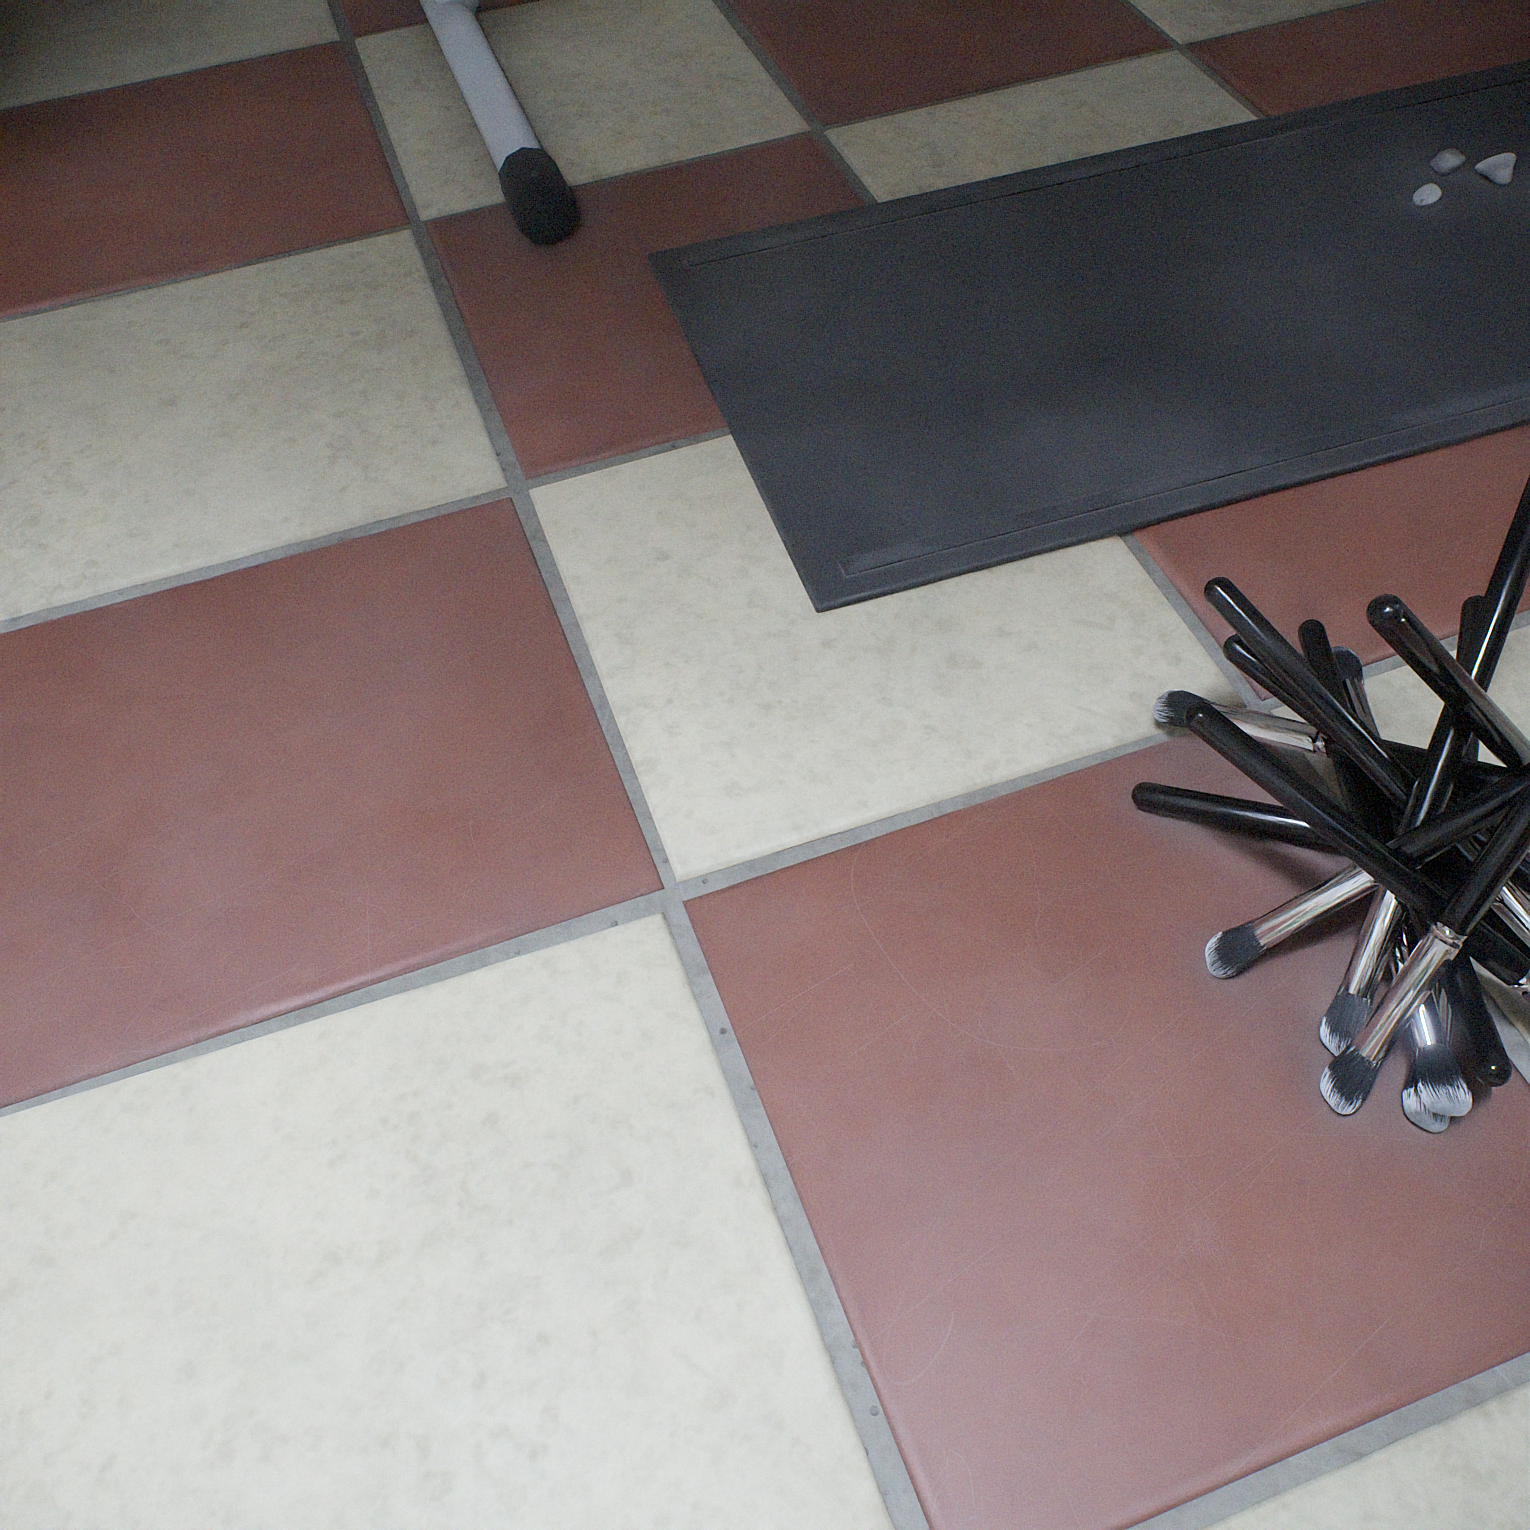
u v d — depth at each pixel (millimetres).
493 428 607
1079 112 741
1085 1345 363
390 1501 348
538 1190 395
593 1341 369
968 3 822
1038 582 531
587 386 617
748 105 761
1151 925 438
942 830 464
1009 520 545
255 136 765
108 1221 395
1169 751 480
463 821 475
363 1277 382
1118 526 542
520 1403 361
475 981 437
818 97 763
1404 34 775
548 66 798
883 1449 353
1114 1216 383
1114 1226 382
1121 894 446
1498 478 555
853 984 431
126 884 466
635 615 531
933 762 481
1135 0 816
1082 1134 398
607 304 654
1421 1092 382
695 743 491
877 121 745
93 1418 363
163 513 579
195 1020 434
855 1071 413
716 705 501
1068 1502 341
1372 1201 383
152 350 649
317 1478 352
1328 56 764
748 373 611
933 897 448
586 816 474
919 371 606
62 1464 357
